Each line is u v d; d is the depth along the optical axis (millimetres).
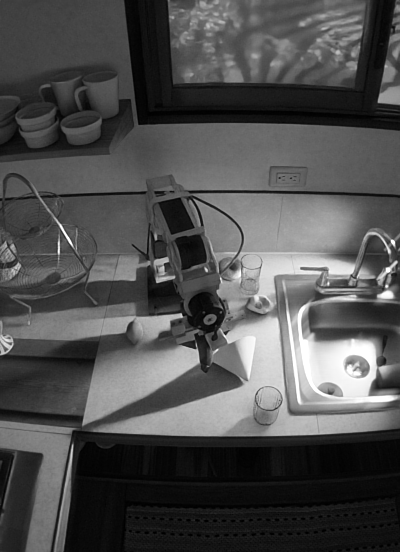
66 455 941
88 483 1666
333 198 1252
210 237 1384
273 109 1080
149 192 901
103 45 935
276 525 1553
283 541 1502
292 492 1625
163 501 1615
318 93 1042
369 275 1336
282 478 1313
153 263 1181
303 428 982
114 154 1172
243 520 1575
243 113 1071
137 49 940
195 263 801
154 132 1120
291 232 1359
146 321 1233
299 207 1283
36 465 910
